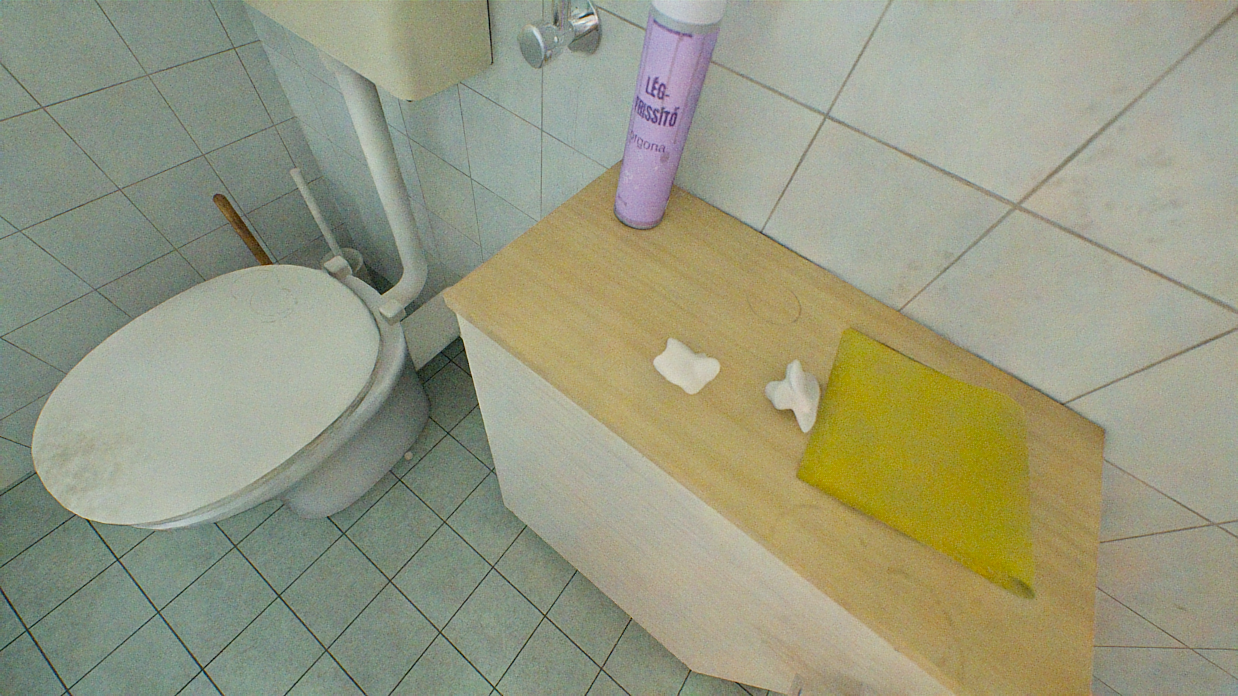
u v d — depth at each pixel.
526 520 0.915
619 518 0.485
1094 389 0.361
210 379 0.644
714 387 0.348
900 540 0.301
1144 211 0.280
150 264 0.915
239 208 0.992
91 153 0.755
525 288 0.378
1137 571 0.442
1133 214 0.284
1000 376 0.389
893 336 0.399
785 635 0.400
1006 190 0.315
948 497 0.315
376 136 0.627
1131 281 0.305
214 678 0.811
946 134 0.315
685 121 0.347
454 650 0.875
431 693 0.836
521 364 0.370
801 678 0.445
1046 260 0.326
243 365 0.661
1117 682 0.555
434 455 1.072
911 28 0.291
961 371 0.387
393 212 0.736
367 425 0.780
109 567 0.880
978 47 0.278
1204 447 0.341
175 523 0.589
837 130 0.355
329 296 0.744
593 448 0.393
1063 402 0.382
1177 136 0.253
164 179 0.855
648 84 0.327
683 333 0.373
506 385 0.429
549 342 0.352
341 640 0.862
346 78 0.559
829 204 0.396
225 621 0.857
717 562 0.387
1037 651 0.275
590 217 0.435
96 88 0.718
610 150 0.507
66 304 0.841
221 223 0.979
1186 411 0.333
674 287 0.399
